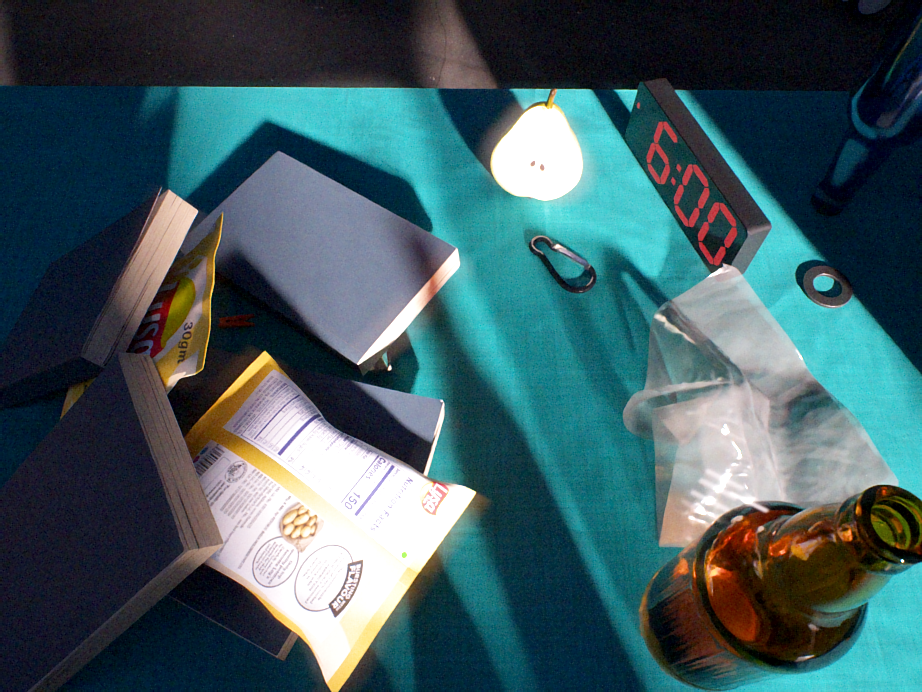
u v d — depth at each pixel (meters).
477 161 0.609
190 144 0.612
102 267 0.424
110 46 1.835
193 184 0.591
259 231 0.537
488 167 0.606
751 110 0.644
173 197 0.419
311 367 0.513
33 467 0.396
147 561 0.335
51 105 0.631
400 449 0.442
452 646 0.426
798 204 0.593
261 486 0.382
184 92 0.641
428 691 0.414
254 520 0.376
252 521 0.376
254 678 0.416
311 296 0.504
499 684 0.417
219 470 0.386
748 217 0.504
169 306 0.410
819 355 0.526
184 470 0.349
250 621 0.411
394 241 0.522
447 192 0.592
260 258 0.525
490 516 0.464
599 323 0.535
